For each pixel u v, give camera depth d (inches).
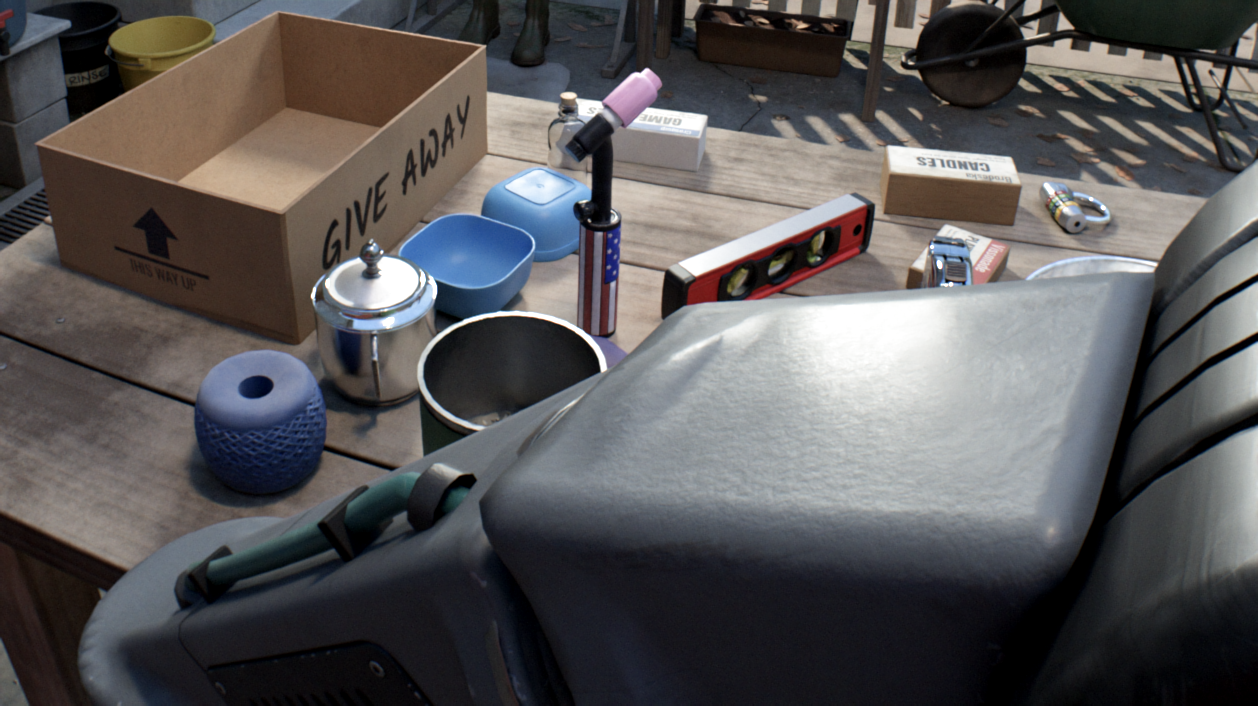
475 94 41.02
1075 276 5.30
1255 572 2.48
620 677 4.60
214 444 23.95
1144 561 2.96
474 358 24.14
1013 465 3.92
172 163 39.01
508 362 24.49
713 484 4.62
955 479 3.99
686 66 133.66
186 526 23.53
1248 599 2.44
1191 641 2.51
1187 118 119.80
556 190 36.69
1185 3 101.43
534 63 131.66
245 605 7.76
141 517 23.66
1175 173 106.42
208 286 31.11
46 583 28.81
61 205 32.69
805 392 5.16
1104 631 2.84
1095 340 4.58
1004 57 118.62
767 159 42.90
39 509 23.51
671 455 5.01
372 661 6.44
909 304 5.70
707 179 41.23
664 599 4.47
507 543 5.05
